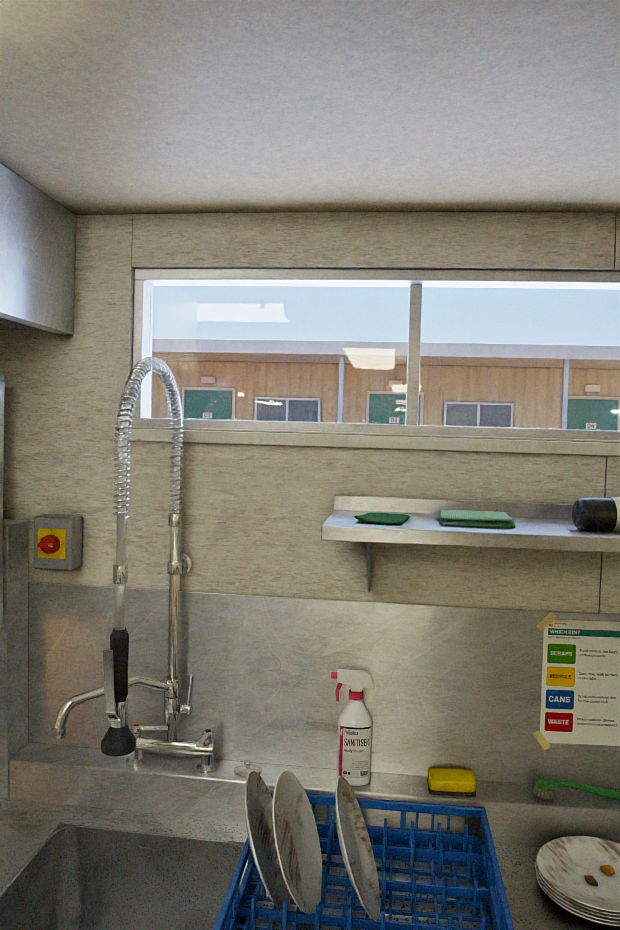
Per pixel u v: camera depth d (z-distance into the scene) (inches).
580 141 47.90
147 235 67.40
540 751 64.82
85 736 69.86
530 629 64.50
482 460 64.65
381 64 38.73
